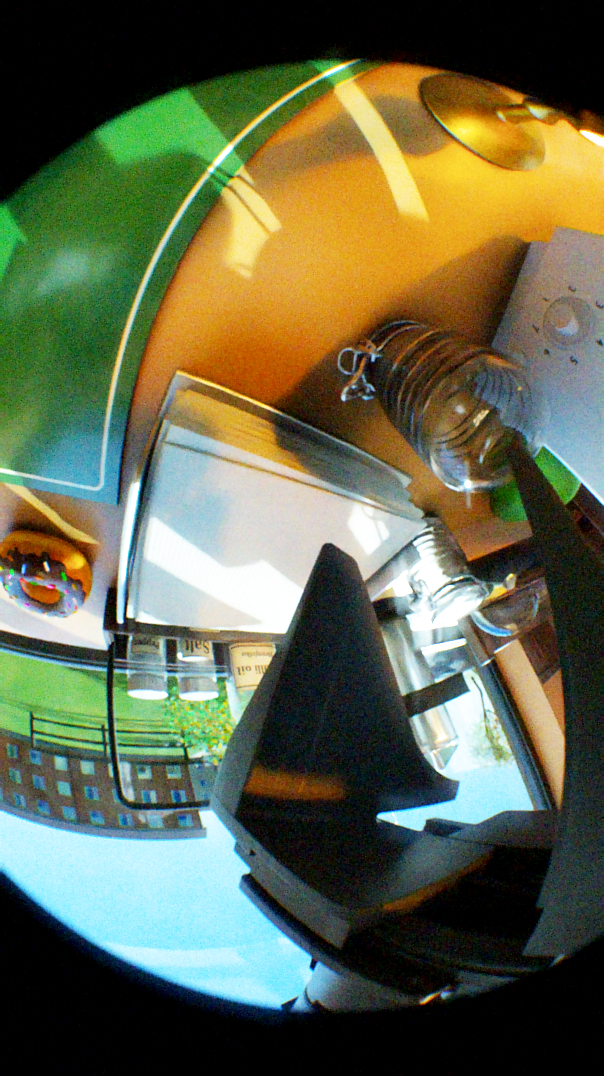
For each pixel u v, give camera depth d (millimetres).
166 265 72
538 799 807
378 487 189
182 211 54
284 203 68
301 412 160
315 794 56
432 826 74
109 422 117
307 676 67
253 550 163
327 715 67
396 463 213
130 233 51
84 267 52
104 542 179
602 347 76
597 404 89
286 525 155
